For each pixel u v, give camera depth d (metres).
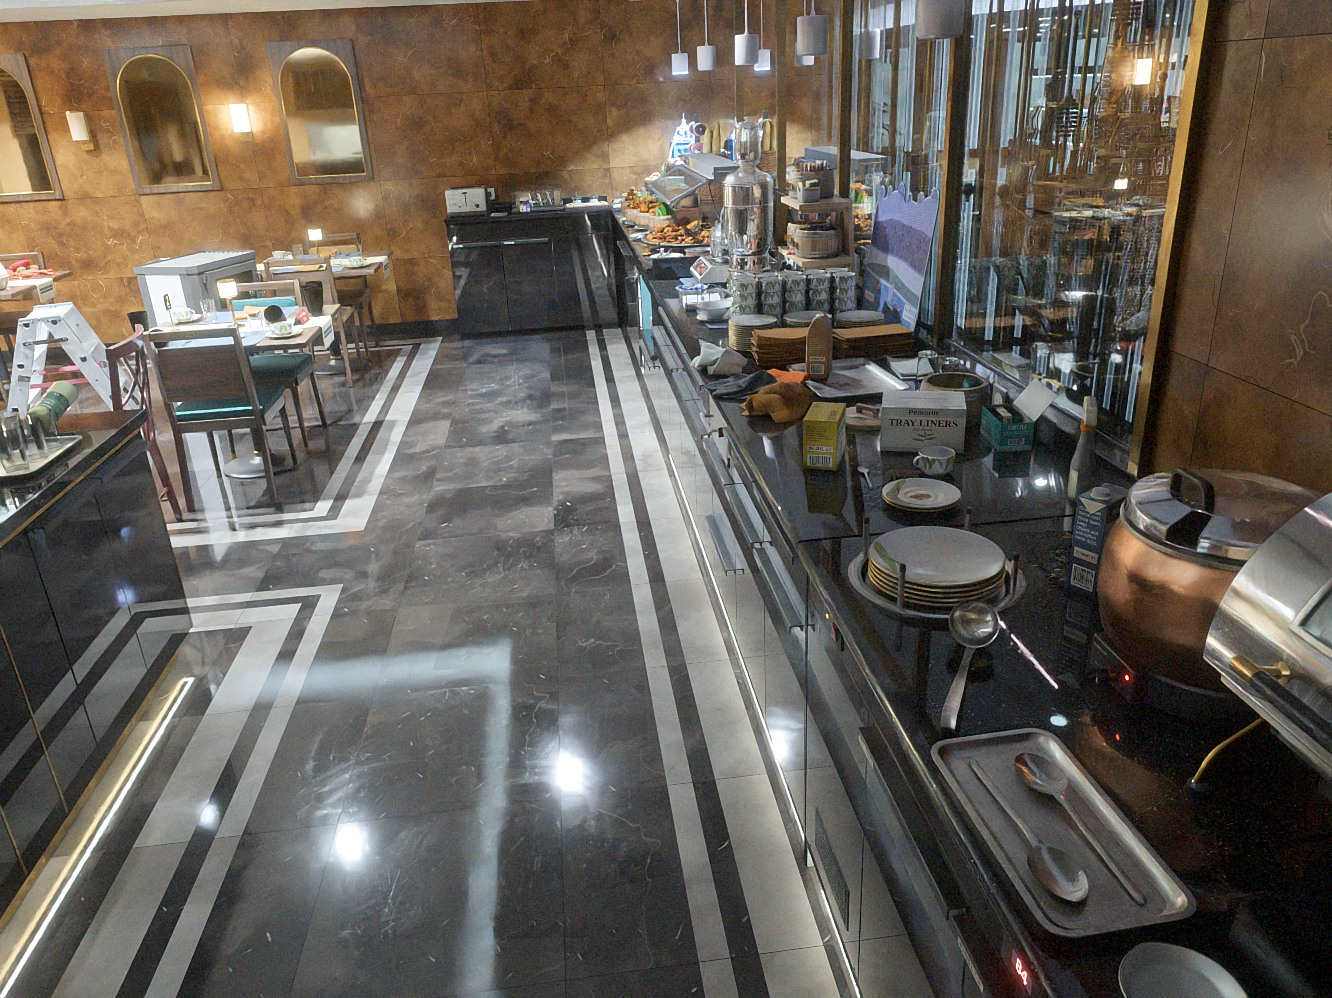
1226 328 1.921
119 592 2.933
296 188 7.543
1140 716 1.466
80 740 2.639
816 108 5.336
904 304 3.529
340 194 7.597
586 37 7.382
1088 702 1.504
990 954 1.253
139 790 2.790
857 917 1.944
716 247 4.419
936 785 1.348
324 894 2.390
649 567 3.935
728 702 3.052
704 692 3.109
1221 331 1.937
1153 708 1.482
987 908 1.259
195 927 2.313
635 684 3.168
